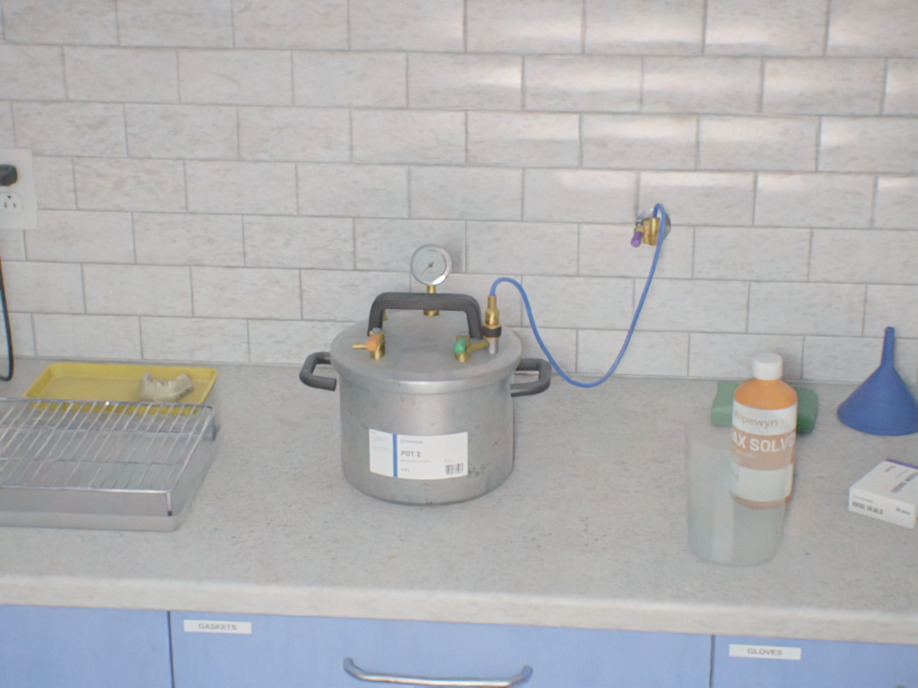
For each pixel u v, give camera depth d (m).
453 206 2.521
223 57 2.477
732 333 2.550
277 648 2.105
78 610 2.111
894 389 2.413
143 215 2.570
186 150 2.529
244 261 2.581
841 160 2.447
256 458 2.350
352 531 2.165
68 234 2.591
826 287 2.512
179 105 2.509
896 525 2.174
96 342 2.646
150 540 2.150
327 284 2.580
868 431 2.406
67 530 2.175
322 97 2.484
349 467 2.256
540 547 2.126
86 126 2.531
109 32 2.480
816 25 2.387
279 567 2.087
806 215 2.479
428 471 2.197
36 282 2.622
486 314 2.186
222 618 2.097
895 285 2.503
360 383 2.176
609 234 2.514
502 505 2.224
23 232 2.598
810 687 2.056
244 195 2.545
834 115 2.428
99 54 2.493
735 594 2.026
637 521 2.184
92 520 2.165
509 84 2.453
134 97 2.510
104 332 2.639
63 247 2.598
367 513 2.207
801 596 2.022
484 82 2.455
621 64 2.429
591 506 2.220
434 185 2.513
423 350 2.195
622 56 2.426
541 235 2.524
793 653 2.043
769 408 2.157
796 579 2.056
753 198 2.479
